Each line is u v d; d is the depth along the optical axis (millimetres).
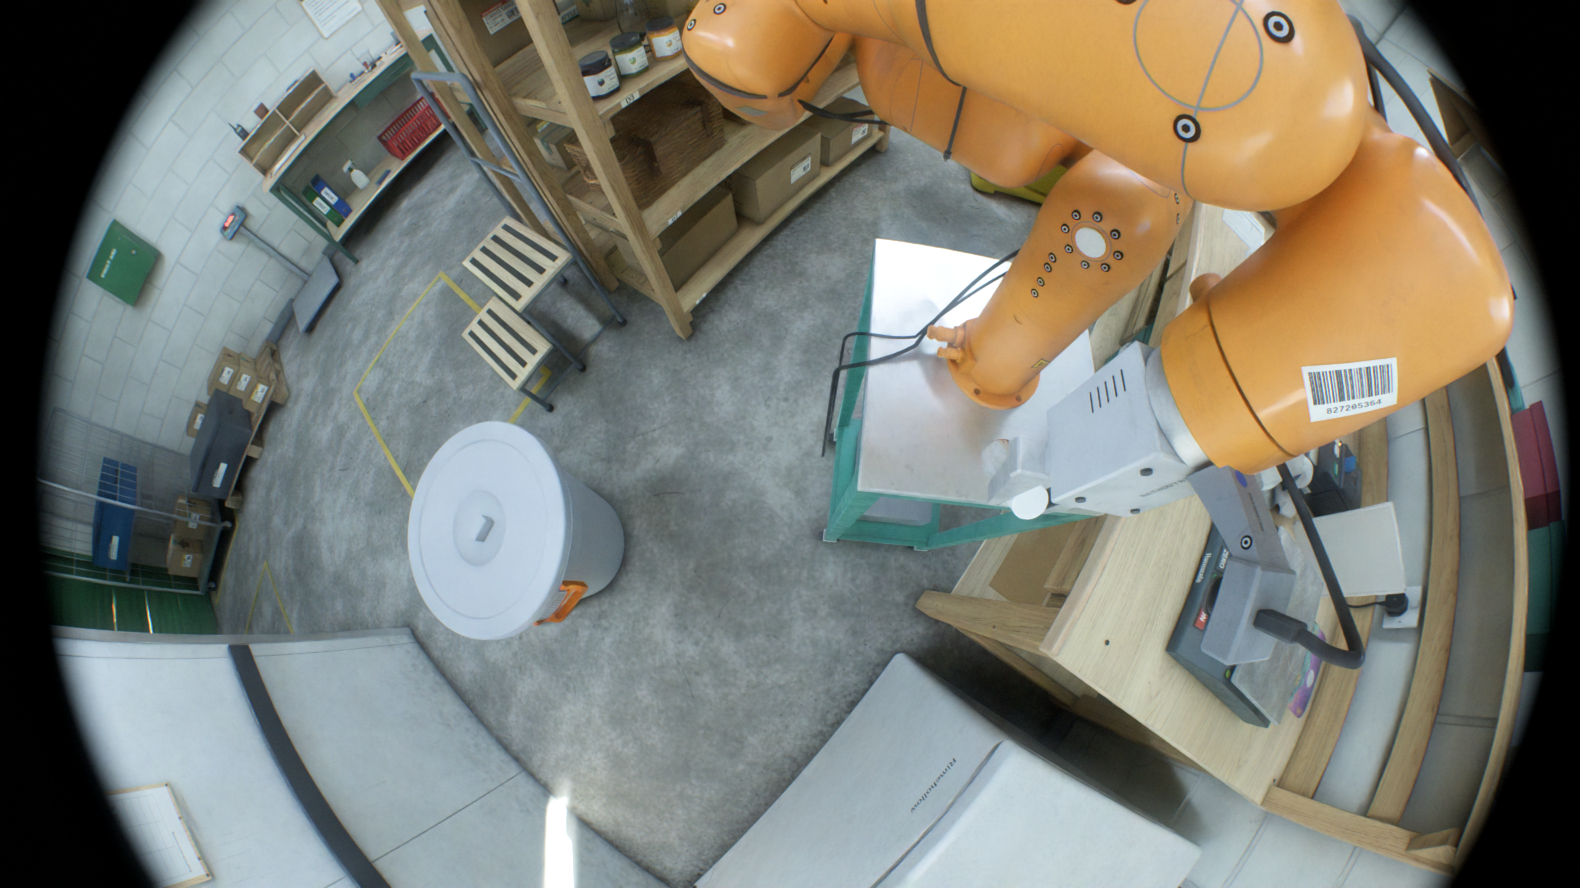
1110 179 196
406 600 1323
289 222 1342
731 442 1454
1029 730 1225
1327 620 432
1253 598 91
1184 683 435
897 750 778
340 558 1354
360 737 718
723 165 1092
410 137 1595
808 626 1322
